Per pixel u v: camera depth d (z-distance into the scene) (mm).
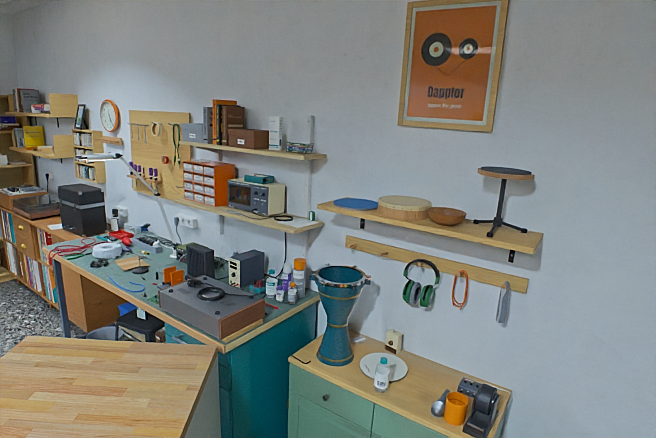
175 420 1175
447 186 1698
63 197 3035
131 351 1497
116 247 2511
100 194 3024
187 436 1191
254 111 2237
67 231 3108
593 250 1429
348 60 1852
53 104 3215
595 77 1330
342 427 1729
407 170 1787
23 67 3934
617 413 1469
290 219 2038
